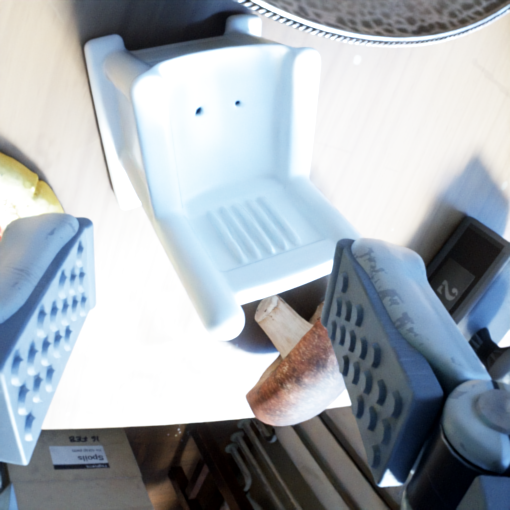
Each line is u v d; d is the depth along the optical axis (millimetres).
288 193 142
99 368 204
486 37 208
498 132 245
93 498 1028
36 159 149
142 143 117
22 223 68
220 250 125
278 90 131
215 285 113
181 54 133
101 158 159
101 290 185
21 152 145
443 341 55
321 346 183
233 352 236
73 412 209
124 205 164
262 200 139
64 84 141
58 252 64
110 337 198
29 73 134
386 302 62
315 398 187
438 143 228
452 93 216
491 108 233
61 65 138
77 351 194
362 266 71
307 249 125
